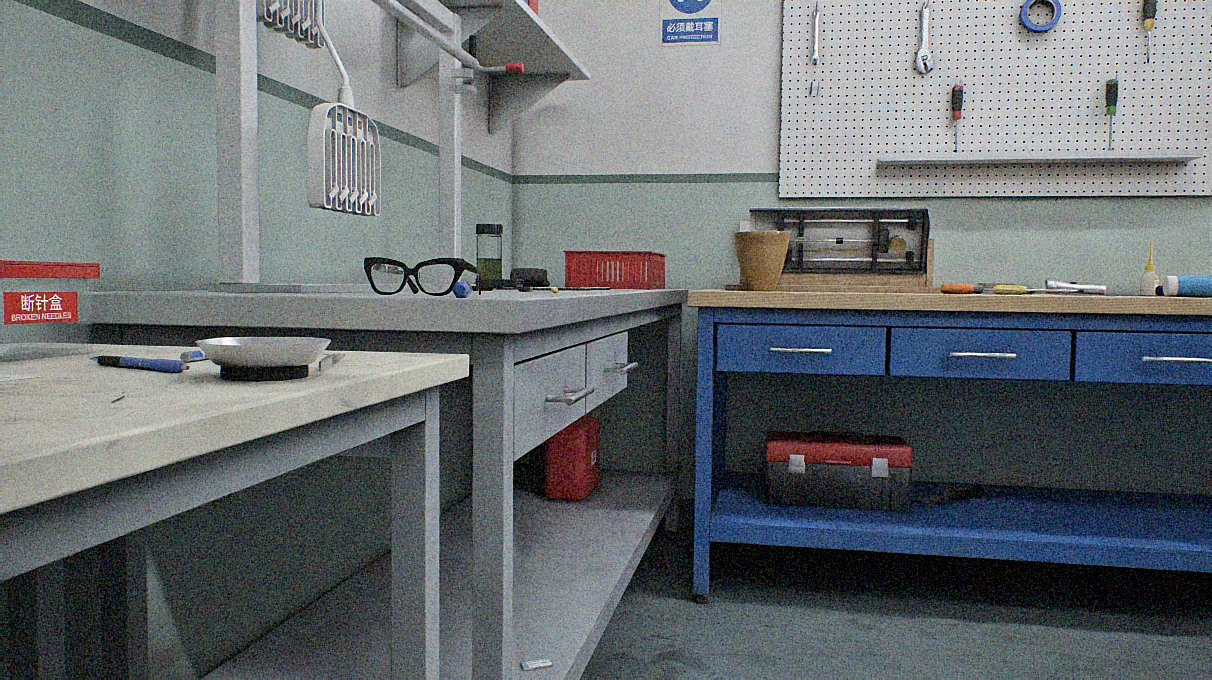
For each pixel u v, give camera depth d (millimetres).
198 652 1491
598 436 2771
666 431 2998
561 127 3106
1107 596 2512
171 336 1167
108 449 471
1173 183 2761
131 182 1313
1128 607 2428
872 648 2132
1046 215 2852
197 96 1455
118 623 1206
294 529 1778
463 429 1162
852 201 2952
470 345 1097
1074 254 2844
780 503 2577
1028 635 2224
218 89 1270
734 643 2151
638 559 2191
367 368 839
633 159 3069
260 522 1661
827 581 2608
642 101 3052
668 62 3029
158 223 1371
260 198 1636
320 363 803
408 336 1110
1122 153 2691
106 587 1206
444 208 2100
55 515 470
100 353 964
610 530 2300
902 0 2866
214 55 1496
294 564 1781
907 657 2083
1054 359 2222
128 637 1206
